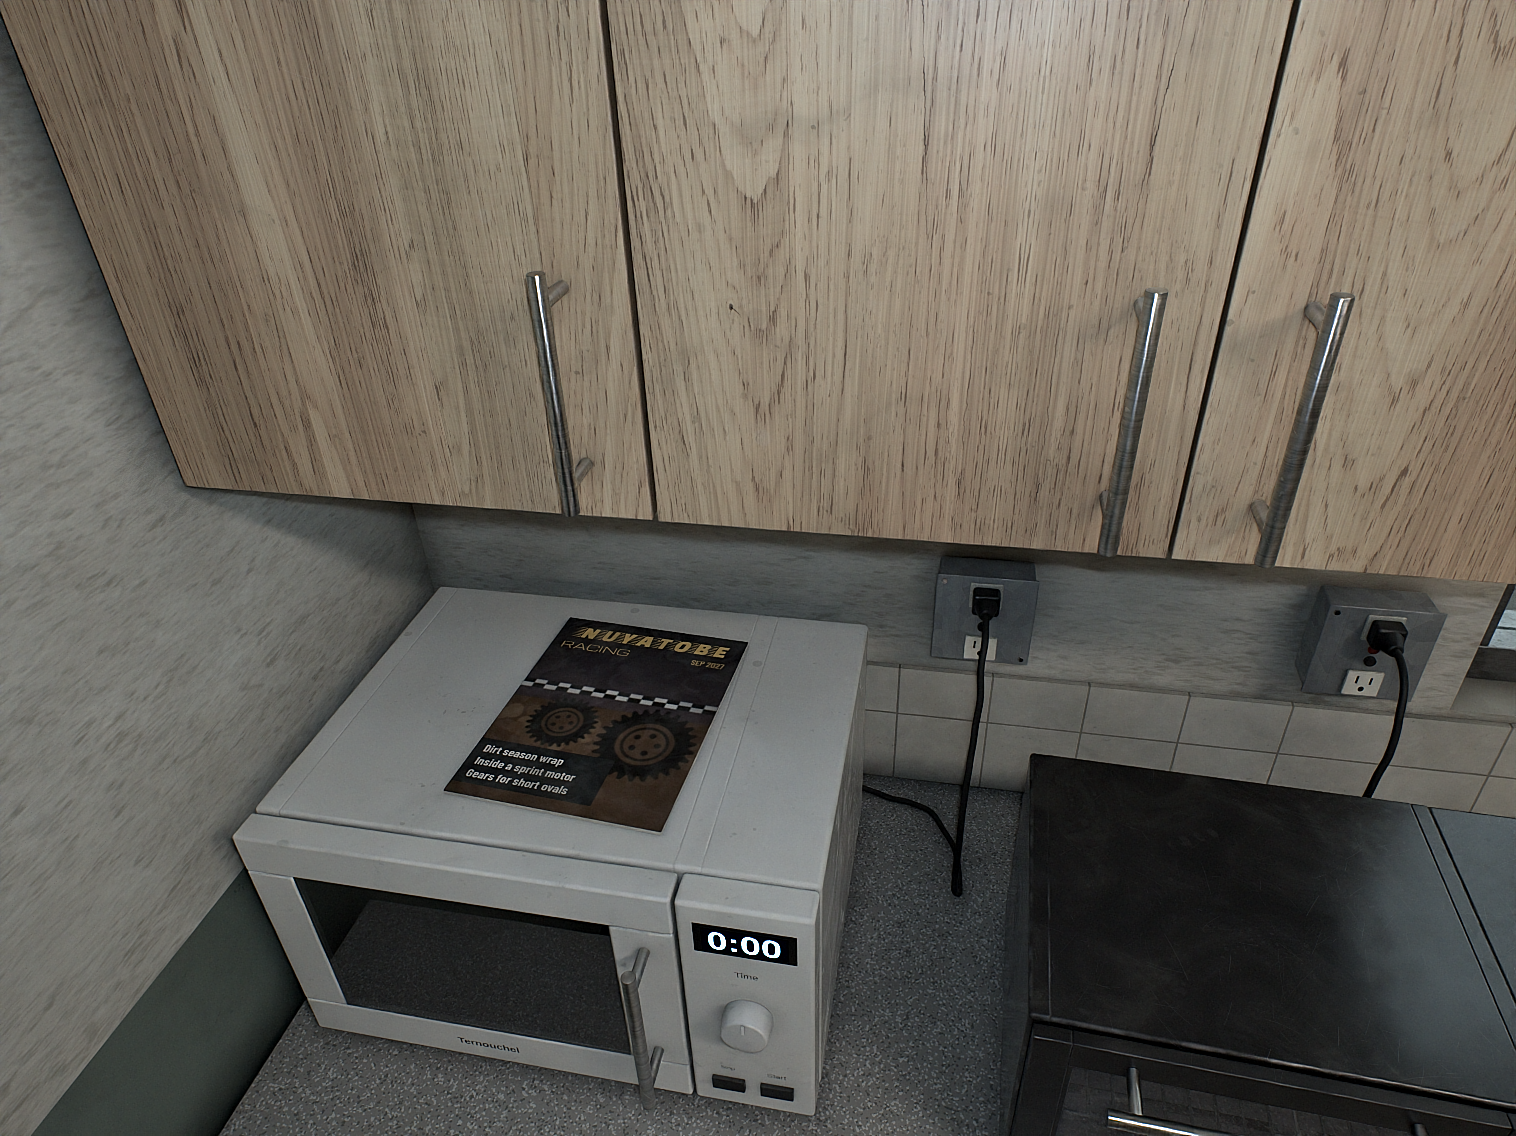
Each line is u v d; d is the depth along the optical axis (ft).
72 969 2.484
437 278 2.156
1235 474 2.039
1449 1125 2.169
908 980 3.340
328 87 1.977
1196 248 1.821
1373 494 2.005
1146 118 1.724
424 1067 3.135
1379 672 3.245
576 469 2.277
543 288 1.975
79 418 2.375
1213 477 2.052
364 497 2.526
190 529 2.755
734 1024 2.610
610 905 2.553
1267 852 2.763
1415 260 1.761
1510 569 2.033
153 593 2.643
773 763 2.890
